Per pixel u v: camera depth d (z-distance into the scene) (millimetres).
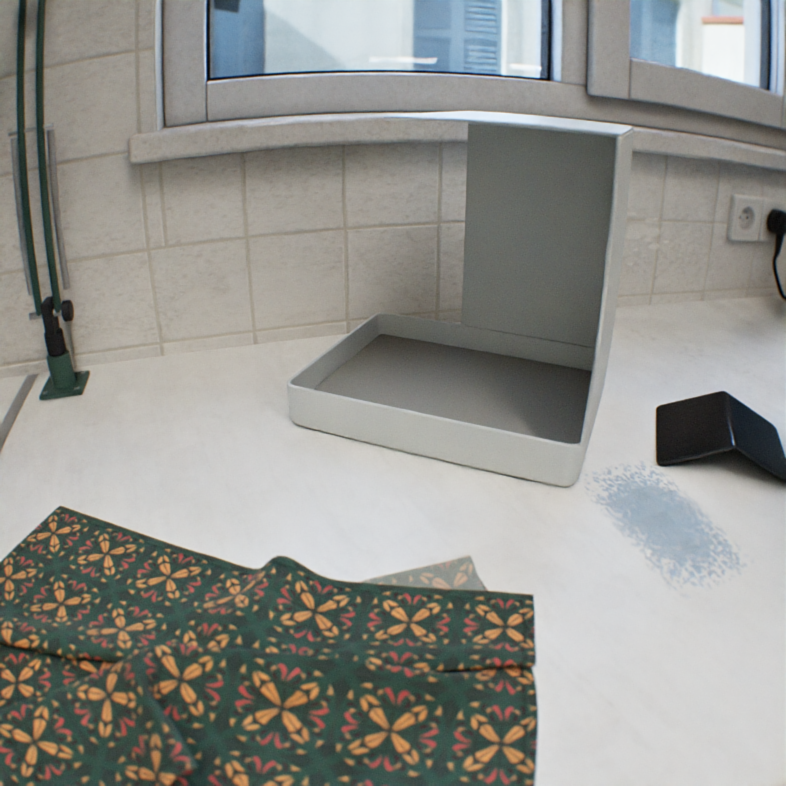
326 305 692
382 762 247
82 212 562
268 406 558
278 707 269
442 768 244
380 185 649
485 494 444
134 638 298
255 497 436
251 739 254
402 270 700
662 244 790
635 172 729
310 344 686
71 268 583
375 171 640
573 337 589
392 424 482
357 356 616
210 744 249
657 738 249
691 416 511
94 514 406
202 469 466
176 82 596
